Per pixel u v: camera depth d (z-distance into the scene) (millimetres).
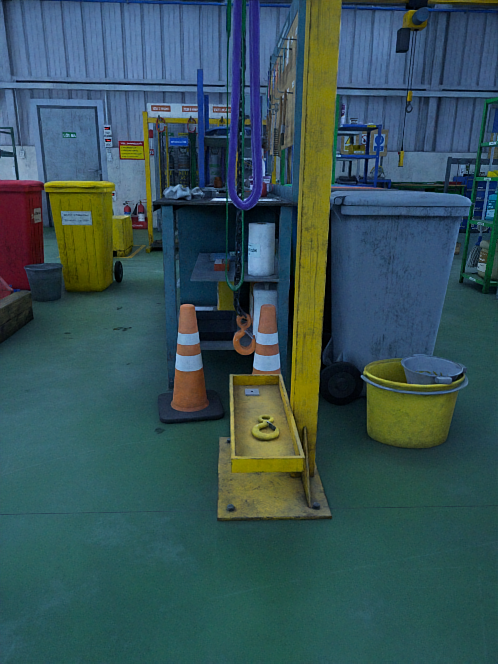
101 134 9009
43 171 9159
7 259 4221
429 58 9025
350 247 2063
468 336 3233
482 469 1756
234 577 1271
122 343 3016
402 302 2139
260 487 1618
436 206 1986
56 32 8648
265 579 1266
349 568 1305
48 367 2629
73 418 2085
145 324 3404
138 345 2984
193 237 2918
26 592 1218
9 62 8744
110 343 3013
